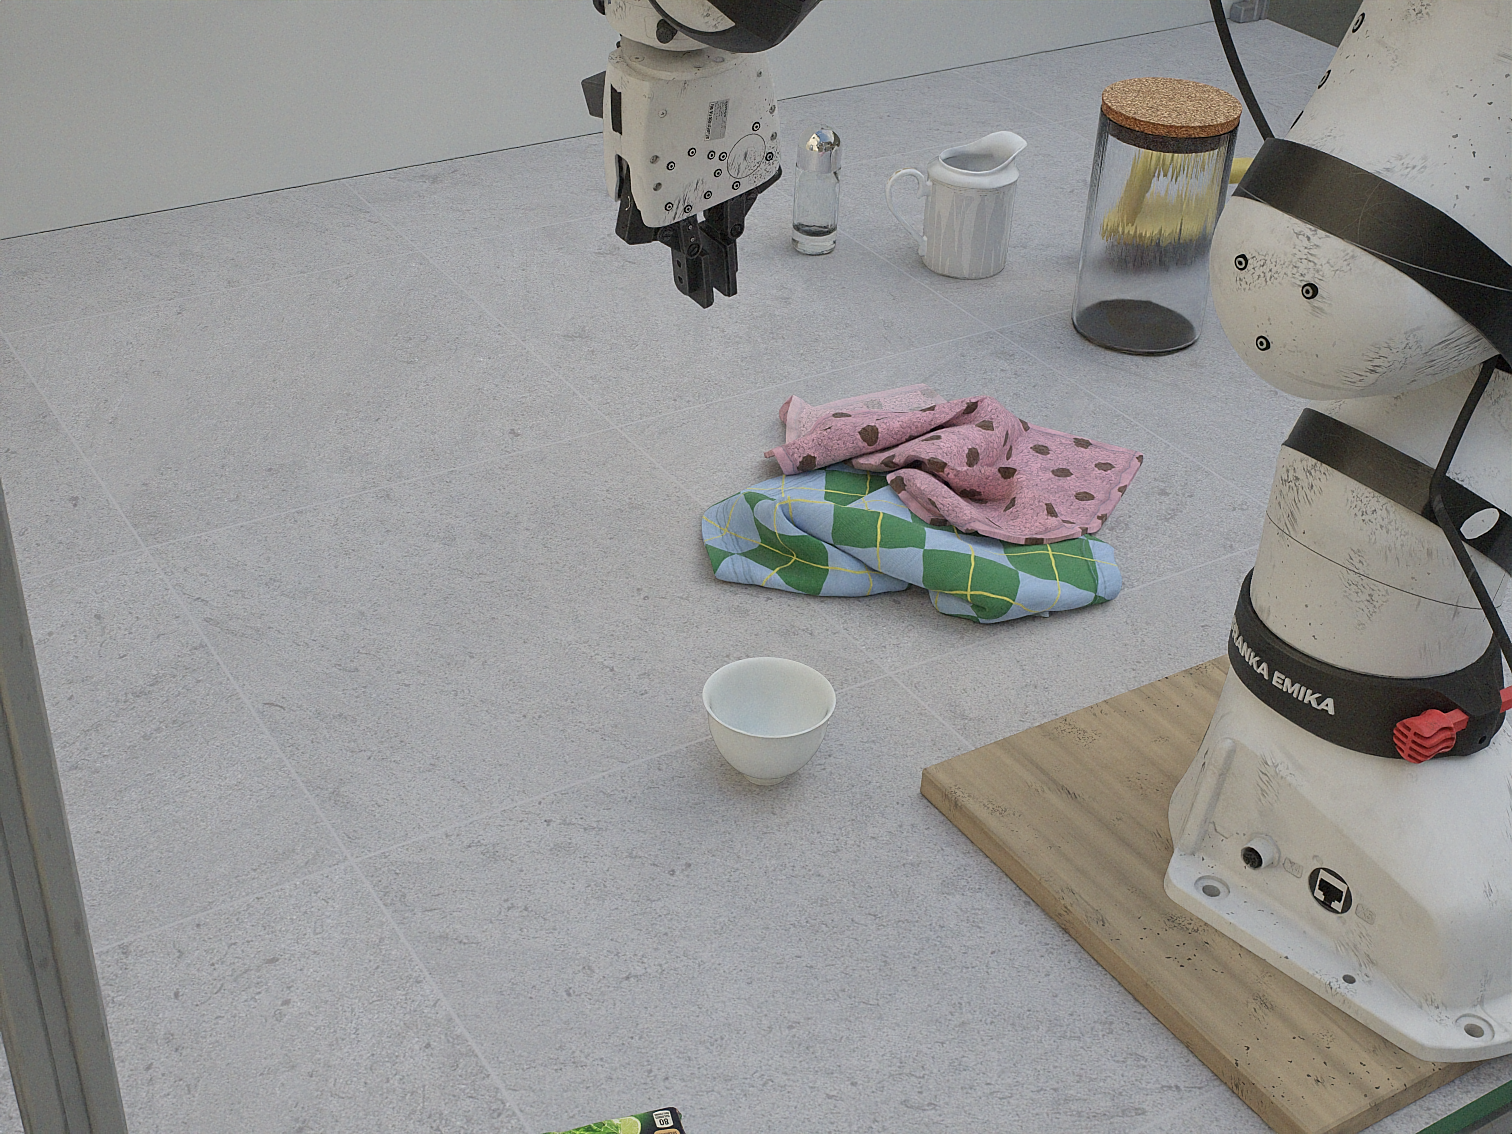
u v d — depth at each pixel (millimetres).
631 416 1382
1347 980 914
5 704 388
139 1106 853
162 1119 848
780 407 1402
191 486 1281
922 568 1174
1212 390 1449
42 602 1165
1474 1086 893
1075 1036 909
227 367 1419
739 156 1156
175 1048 882
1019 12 2028
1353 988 905
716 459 1337
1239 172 1595
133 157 1607
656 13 1058
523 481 1303
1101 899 961
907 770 1066
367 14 1654
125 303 1498
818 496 1289
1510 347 778
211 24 1588
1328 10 3304
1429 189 729
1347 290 734
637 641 1156
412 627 1159
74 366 1411
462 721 1086
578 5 1755
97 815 1010
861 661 1148
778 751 1012
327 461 1314
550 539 1245
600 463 1326
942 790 1028
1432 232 725
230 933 943
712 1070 883
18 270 1538
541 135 1799
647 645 1153
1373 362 747
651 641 1157
